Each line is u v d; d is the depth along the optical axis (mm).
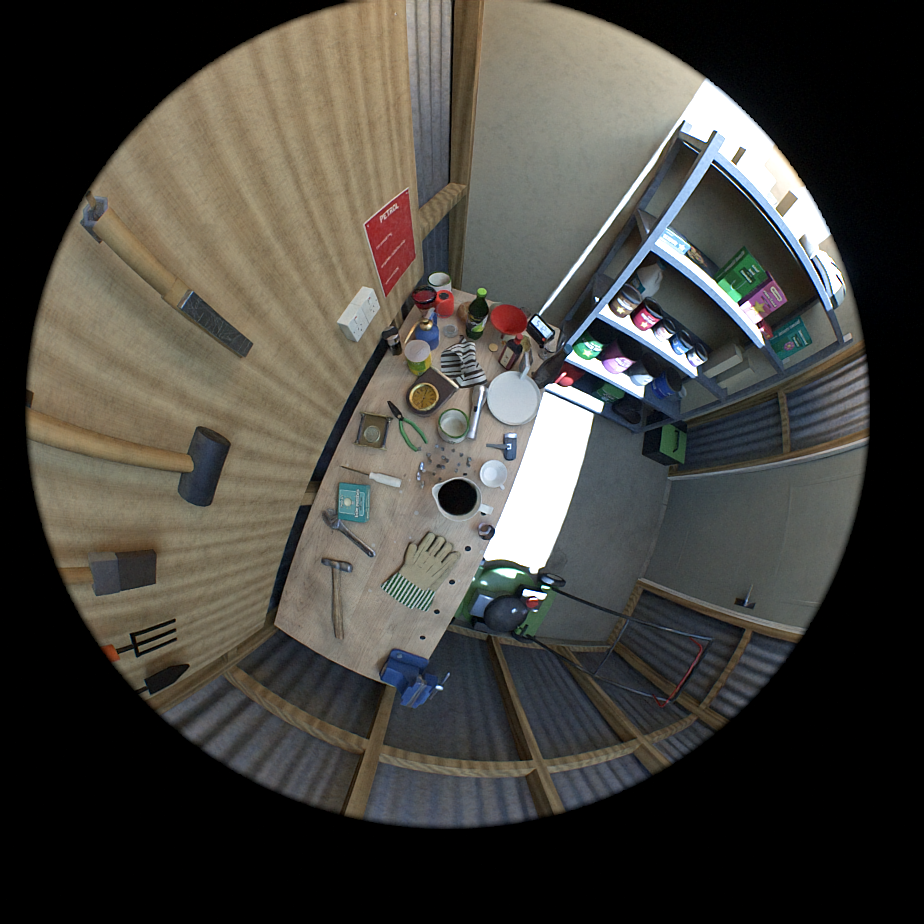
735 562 586
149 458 134
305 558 621
